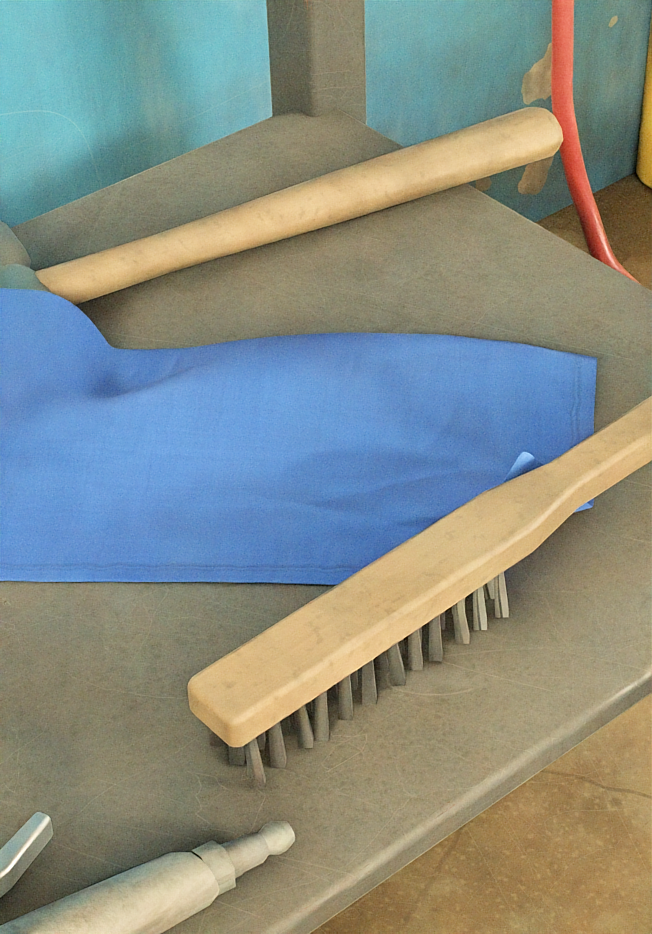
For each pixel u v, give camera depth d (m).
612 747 0.938
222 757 0.635
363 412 0.768
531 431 0.763
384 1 1.104
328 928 0.858
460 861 0.885
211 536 0.721
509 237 0.880
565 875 0.877
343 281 0.856
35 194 1.005
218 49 1.038
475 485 0.738
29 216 1.011
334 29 0.950
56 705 0.656
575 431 0.763
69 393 0.763
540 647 0.671
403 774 0.627
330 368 0.775
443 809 0.615
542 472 0.687
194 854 0.591
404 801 0.618
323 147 0.950
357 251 0.875
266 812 0.616
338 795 0.621
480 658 0.668
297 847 0.605
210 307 0.843
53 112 0.985
